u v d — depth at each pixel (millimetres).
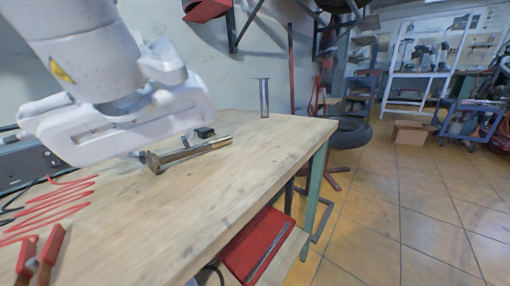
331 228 882
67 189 200
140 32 395
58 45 87
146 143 198
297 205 1069
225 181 201
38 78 296
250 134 364
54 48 87
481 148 1539
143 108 155
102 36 99
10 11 69
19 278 89
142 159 225
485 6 2579
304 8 853
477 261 610
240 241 610
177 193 185
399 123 1898
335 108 2543
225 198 172
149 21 429
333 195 1127
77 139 150
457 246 687
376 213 942
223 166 237
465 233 741
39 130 125
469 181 1095
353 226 878
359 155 1637
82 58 97
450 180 1134
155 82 171
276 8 837
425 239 749
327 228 885
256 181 196
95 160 176
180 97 167
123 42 114
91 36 94
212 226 139
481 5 2596
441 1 2923
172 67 127
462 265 609
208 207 161
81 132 148
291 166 225
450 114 1485
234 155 269
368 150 1725
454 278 572
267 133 362
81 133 148
